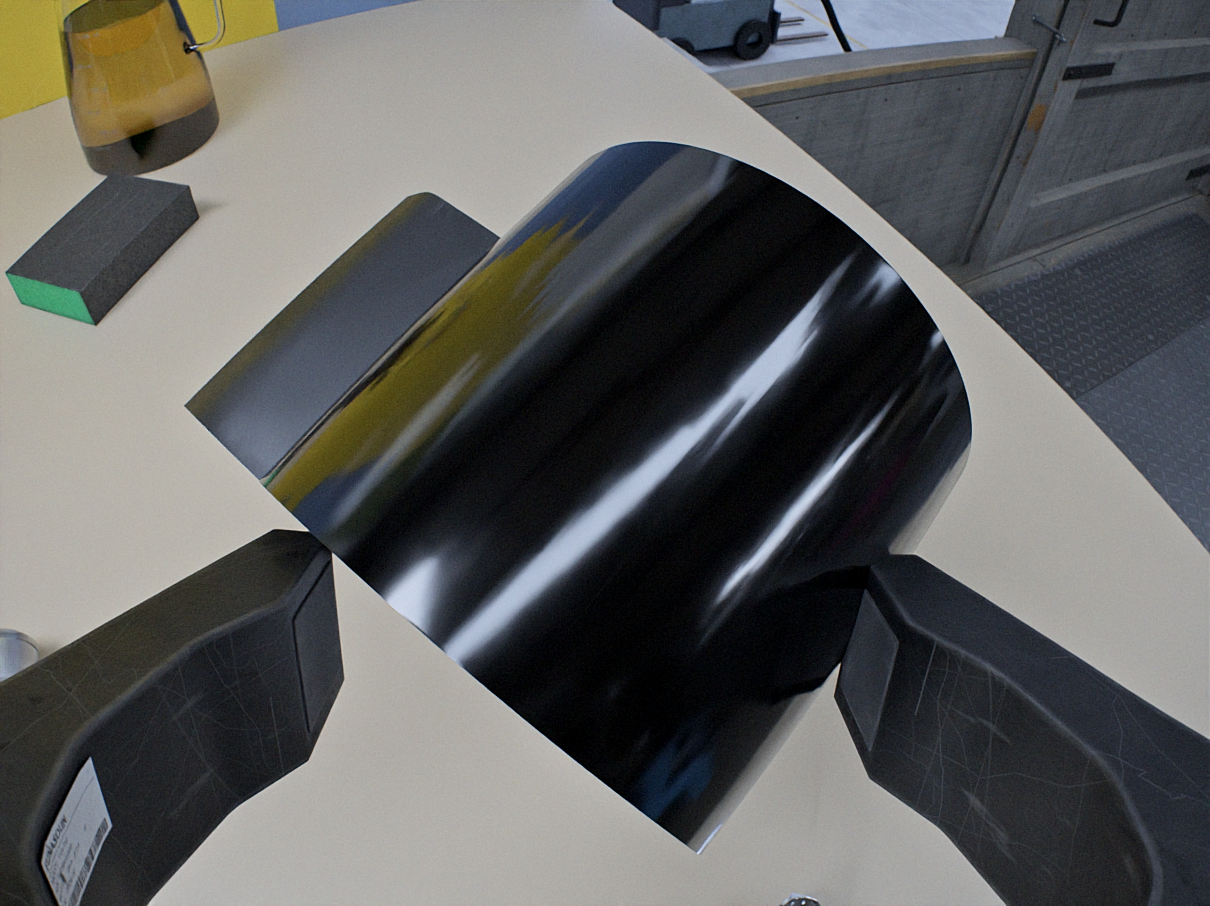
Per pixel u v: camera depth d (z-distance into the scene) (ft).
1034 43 4.451
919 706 0.317
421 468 0.316
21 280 1.271
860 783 0.898
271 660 0.308
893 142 4.454
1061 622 1.040
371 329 0.585
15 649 0.845
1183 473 4.686
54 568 1.002
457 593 0.292
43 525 1.043
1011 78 4.537
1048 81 4.491
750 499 0.323
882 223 1.595
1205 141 6.528
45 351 1.260
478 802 0.866
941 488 0.404
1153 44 4.707
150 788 0.249
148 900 0.245
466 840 0.838
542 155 1.672
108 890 0.217
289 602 0.314
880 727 0.337
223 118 1.758
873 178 4.615
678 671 0.307
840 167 4.391
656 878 0.824
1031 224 5.572
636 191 0.378
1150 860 0.185
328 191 1.564
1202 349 5.516
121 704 0.235
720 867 0.833
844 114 4.079
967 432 0.405
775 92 3.721
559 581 0.297
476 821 0.853
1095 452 1.242
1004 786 0.275
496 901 0.798
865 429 0.348
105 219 1.366
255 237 1.465
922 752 0.317
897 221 5.077
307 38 2.048
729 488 0.320
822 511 0.338
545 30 2.094
